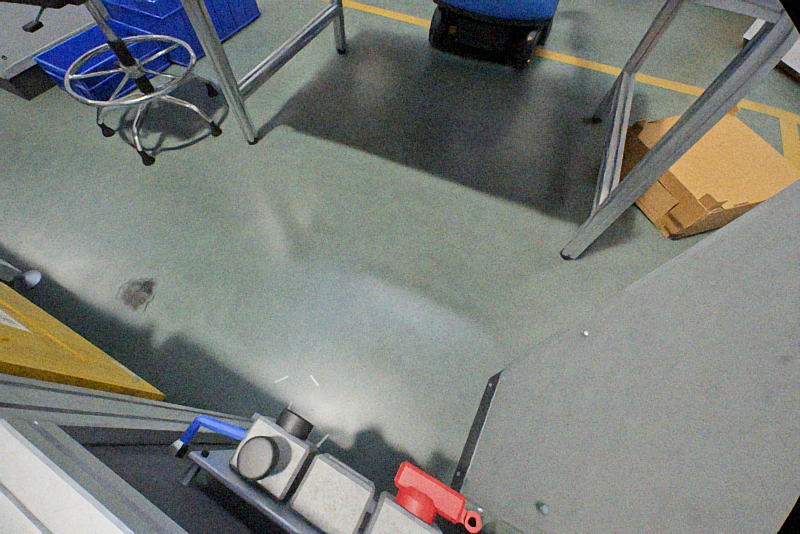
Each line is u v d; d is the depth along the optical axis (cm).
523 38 149.3
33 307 52.9
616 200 81.1
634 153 113.4
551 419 42.1
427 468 78.5
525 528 36.9
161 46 160.2
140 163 130.4
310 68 162.0
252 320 97.4
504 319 96.7
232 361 91.5
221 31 171.6
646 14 185.4
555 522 31.8
